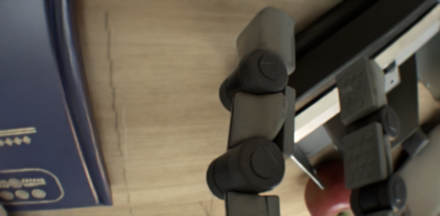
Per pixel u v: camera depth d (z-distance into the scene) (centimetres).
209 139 23.5
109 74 17.2
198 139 23.1
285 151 7.3
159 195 26.8
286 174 30.7
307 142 27.6
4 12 10.9
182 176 25.7
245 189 6.7
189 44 17.5
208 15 16.6
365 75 10.4
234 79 8.4
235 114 8.0
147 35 16.4
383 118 9.5
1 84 13.1
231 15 17.0
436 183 30.7
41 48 12.8
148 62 17.5
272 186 6.6
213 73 19.4
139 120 20.2
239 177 6.6
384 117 9.6
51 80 14.1
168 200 27.7
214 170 7.6
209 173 7.9
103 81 17.4
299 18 18.4
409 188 34.9
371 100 9.9
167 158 23.6
